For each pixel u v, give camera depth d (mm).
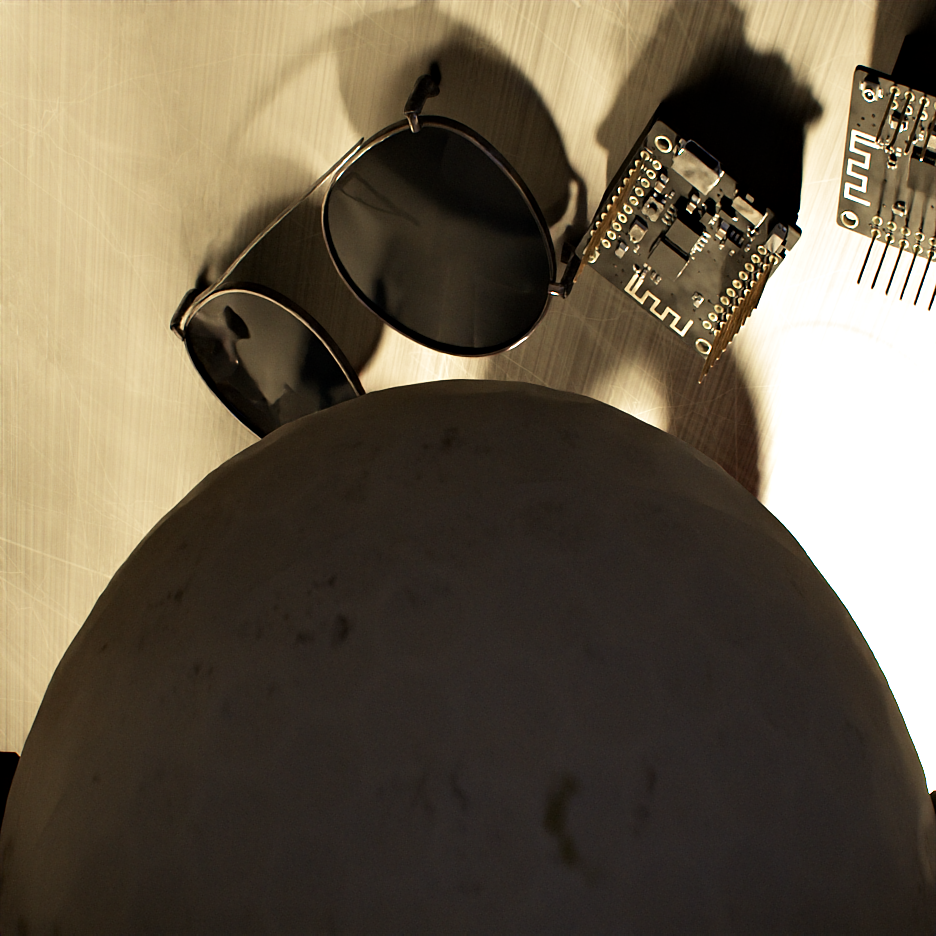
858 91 404
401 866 87
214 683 92
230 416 564
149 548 102
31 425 606
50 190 540
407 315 489
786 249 434
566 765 88
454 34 453
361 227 479
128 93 506
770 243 432
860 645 102
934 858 100
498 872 87
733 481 105
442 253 473
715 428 490
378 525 94
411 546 93
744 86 428
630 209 446
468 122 466
